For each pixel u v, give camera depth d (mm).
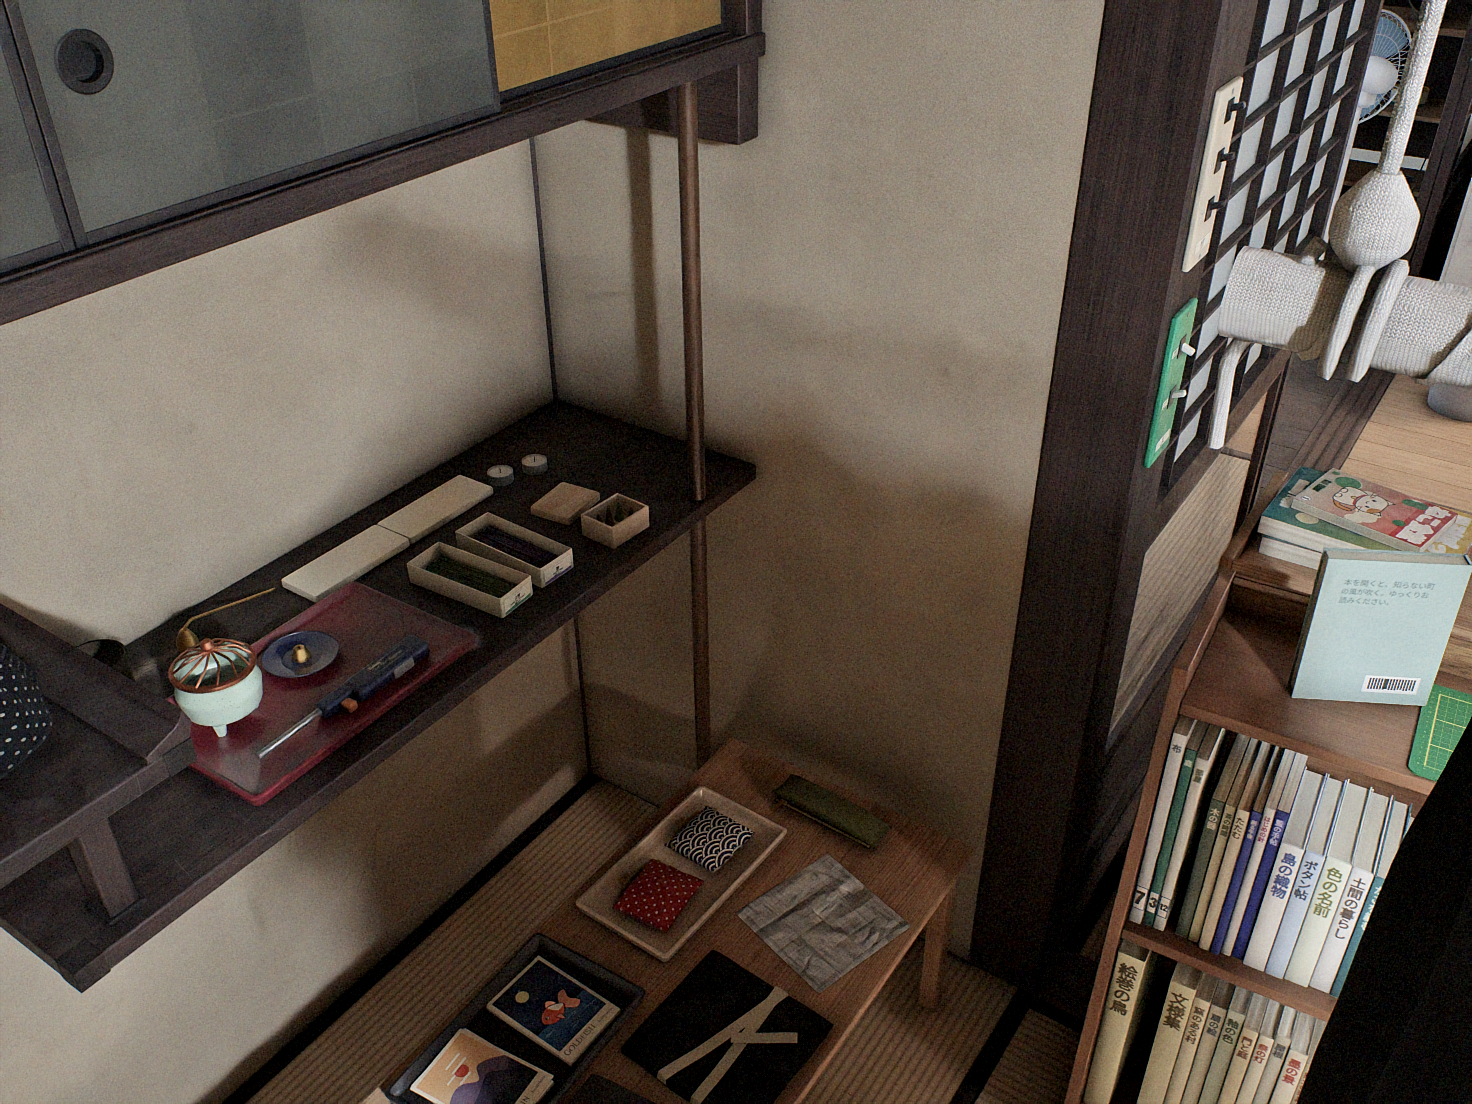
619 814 2505
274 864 1928
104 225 980
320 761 1406
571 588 1680
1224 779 1569
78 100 934
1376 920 695
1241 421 2261
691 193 1614
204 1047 1924
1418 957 660
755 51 1595
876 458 1817
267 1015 2019
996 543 1767
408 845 2185
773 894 1879
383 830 2117
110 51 941
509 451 1988
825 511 1917
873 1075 2026
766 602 2081
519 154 1895
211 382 1575
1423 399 3958
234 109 1040
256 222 1075
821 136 1628
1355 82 2204
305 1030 2101
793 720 2177
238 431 1631
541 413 2094
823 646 2053
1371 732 1466
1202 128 1362
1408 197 348
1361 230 351
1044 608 1765
